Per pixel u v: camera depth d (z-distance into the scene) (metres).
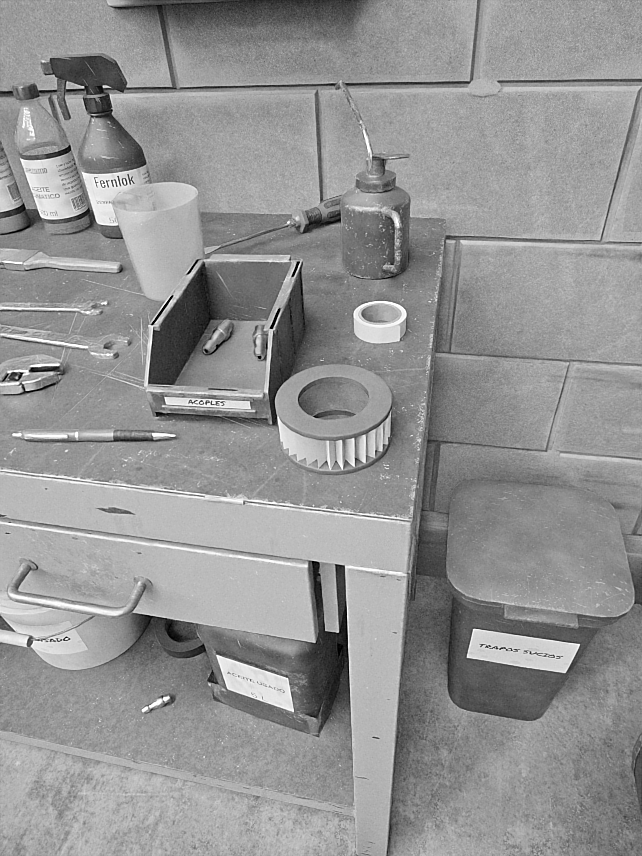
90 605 0.521
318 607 0.794
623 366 0.947
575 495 0.967
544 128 0.751
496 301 0.914
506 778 1.054
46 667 1.025
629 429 1.019
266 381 0.472
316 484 0.445
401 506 0.423
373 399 0.455
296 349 0.576
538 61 0.708
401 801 1.035
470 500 0.971
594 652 1.225
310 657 0.775
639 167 0.756
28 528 0.524
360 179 0.647
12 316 0.674
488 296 0.912
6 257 0.778
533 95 0.731
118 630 0.994
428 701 1.167
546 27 0.685
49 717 0.958
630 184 0.771
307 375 0.484
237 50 0.764
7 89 0.857
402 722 1.139
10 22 0.796
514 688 1.044
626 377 0.956
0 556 0.567
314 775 0.872
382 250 0.671
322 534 0.444
